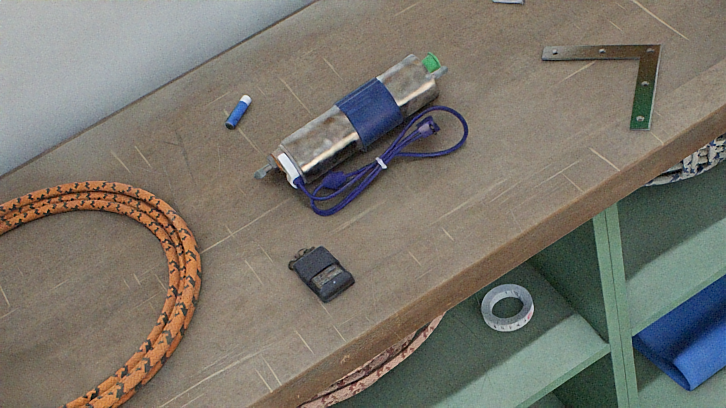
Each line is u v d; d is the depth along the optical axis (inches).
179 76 50.17
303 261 41.59
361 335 39.88
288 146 43.17
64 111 49.19
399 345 51.61
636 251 55.11
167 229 44.18
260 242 43.36
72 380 41.08
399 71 43.93
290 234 43.31
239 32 51.52
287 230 43.46
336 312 40.65
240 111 47.42
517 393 51.62
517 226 41.43
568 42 46.73
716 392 64.80
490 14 48.70
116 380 40.26
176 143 47.60
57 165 48.19
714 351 64.22
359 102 43.46
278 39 50.40
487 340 53.66
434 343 54.14
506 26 48.04
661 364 66.26
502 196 42.43
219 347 40.71
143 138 48.18
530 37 47.35
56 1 45.80
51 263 44.80
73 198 46.28
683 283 53.48
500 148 43.91
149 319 42.11
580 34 46.88
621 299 50.30
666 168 43.61
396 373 53.52
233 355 40.37
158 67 50.36
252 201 44.74
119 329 42.10
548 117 44.41
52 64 47.46
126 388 39.48
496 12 48.70
